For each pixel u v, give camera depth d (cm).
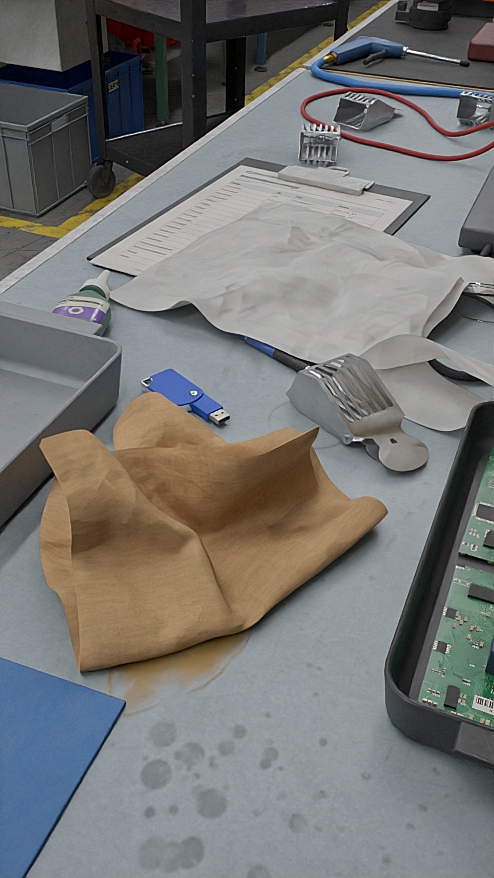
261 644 45.5
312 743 40.9
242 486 48.5
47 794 38.3
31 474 53.0
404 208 92.1
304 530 51.0
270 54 503.9
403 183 99.0
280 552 48.6
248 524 52.2
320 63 135.5
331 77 130.6
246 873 36.0
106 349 61.5
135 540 45.4
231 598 47.1
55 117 304.5
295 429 54.9
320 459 58.2
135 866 36.2
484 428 58.7
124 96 365.6
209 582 45.4
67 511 52.4
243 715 42.0
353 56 140.7
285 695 43.0
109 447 58.6
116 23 397.0
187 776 39.4
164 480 49.6
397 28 160.9
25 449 51.3
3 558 50.1
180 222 87.7
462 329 72.7
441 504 49.5
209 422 61.2
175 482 49.3
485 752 36.8
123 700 42.2
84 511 43.0
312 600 48.1
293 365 66.4
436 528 48.1
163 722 41.6
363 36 144.6
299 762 40.1
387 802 38.7
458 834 37.6
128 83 366.1
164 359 67.7
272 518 52.9
